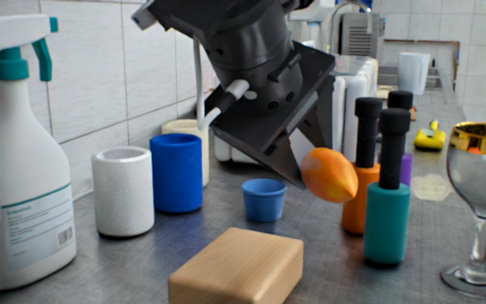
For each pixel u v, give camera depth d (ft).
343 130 2.923
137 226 2.136
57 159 1.797
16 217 1.676
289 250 1.708
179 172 2.333
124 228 2.114
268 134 1.273
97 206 2.127
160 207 2.392
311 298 1.698
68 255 1.896
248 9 1.057
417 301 1.688
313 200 2.596
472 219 2.376
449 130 4.225
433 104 5.462
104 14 2.701
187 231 2.209
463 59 11.416
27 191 1.693
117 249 2.034
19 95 1.677
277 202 2.297
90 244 2.075
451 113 4.967
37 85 2.271
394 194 1.842
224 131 1.314
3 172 1.631
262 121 1.300
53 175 1.779
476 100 11.542
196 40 1.223
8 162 1.640
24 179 1.678
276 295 1.578
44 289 1.735
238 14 1.057
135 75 3.051
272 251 1.698
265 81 1.207
